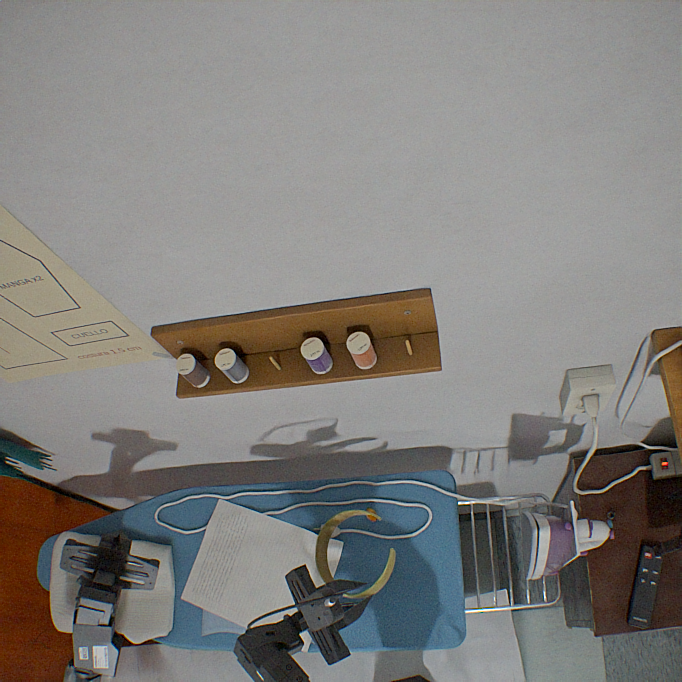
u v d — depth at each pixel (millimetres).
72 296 629
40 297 627
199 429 1050
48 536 1385
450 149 454
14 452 1065
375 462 1268
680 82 382
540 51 366
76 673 705
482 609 988
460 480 1448
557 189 496
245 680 1135
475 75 386
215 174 472
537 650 1642
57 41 343
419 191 500
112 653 720
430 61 376
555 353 799
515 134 438
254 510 1139
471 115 421
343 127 431
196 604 1079
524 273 618
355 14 342
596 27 346
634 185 488
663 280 630
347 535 1080
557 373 863
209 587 1088
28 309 650
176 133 427
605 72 379
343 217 530
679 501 1140
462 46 364
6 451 1032
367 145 449
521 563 1765
